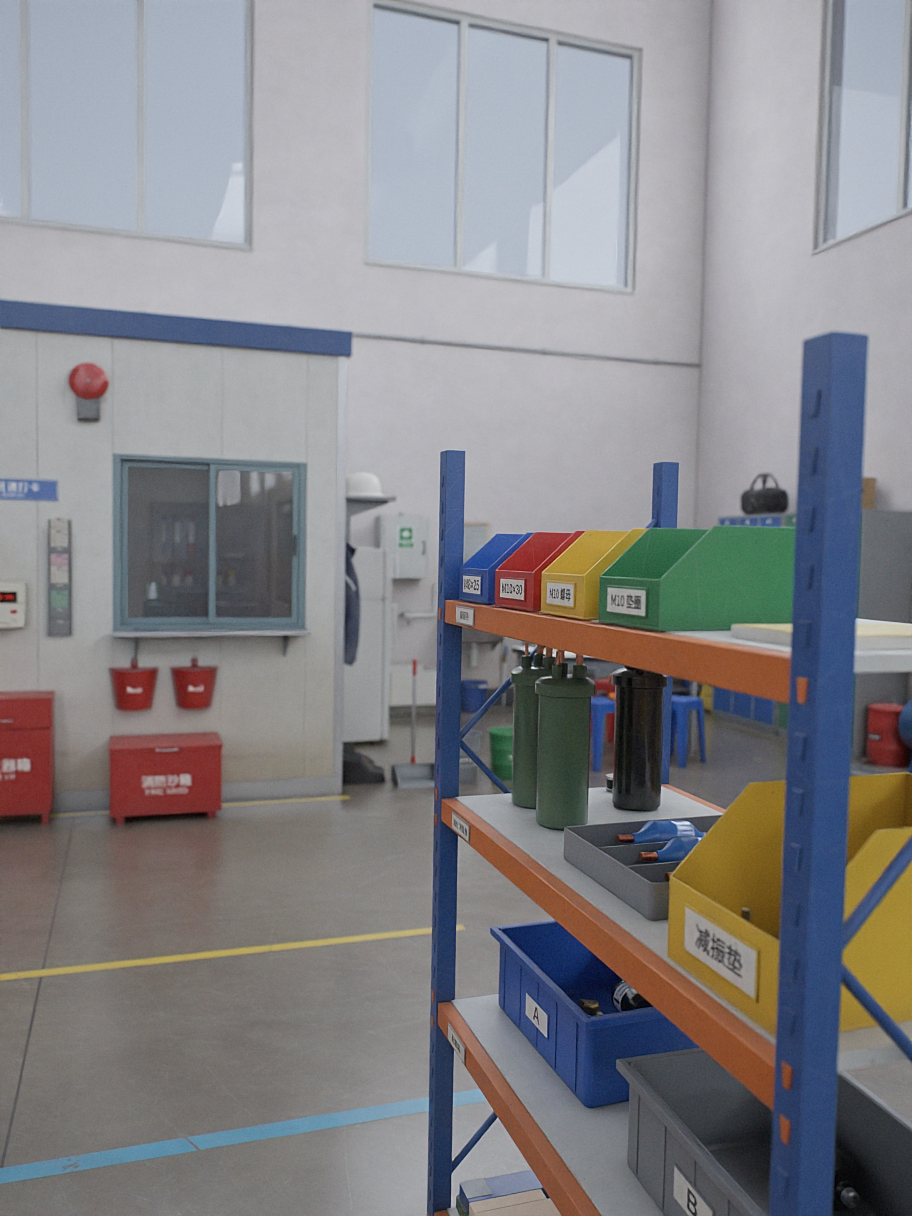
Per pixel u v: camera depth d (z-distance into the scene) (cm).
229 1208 211.2
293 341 549.5
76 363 516.9
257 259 833.3
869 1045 93.9
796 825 86.7
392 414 878.5
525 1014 174.1
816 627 84.1
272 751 562.1
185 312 817.4
